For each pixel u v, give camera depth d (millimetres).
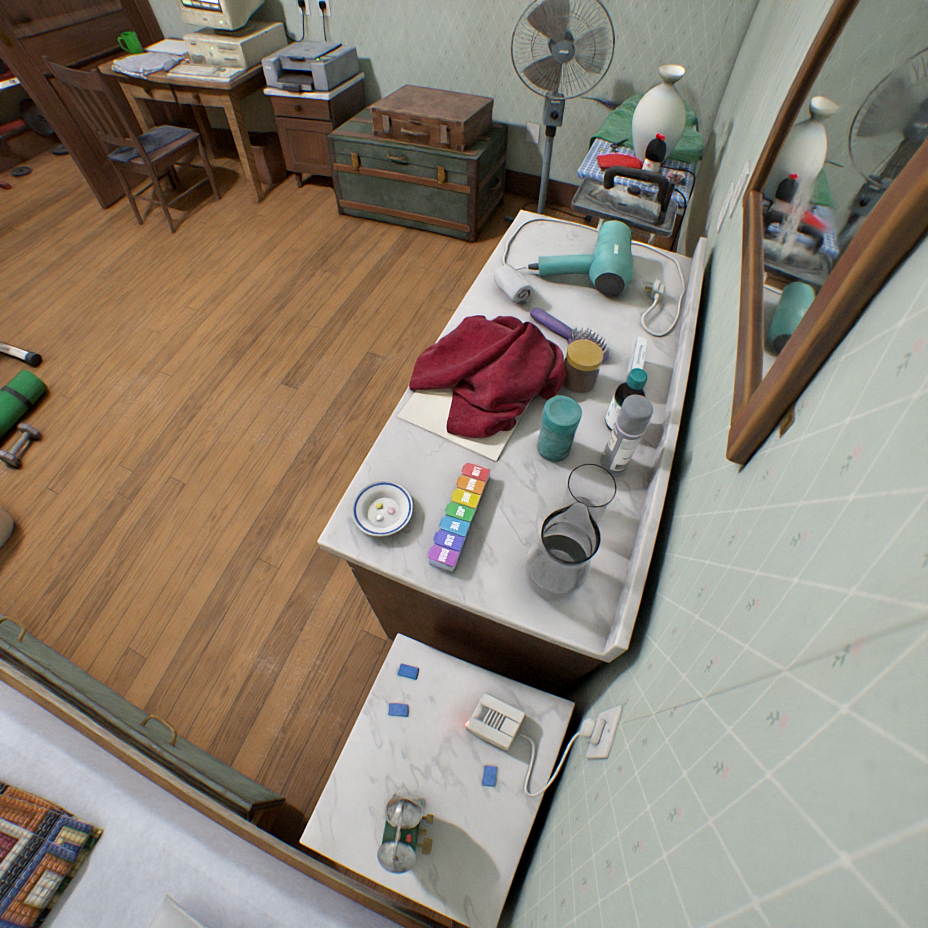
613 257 1075
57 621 1552
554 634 743
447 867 734
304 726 1428
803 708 256
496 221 2794
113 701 1262
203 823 859
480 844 755
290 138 2686
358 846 748
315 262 2583
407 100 2291
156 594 1627
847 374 336
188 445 1961
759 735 290
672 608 612
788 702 273
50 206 3032
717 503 580
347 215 2827
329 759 1379
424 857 742
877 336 304
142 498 1827
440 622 990
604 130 1634
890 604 217
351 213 2792
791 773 241
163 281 2534
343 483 1882
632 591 707
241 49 2270
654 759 454
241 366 2188
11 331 2345
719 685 384
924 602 196
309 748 1393
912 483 229
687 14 1878
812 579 302
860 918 177
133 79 2468
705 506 628
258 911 713
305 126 2581
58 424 2013
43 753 829
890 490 246
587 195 1423
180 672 1491
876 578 234
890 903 168
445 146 2287
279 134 2678
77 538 1725
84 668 1473
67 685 1164
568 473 892
